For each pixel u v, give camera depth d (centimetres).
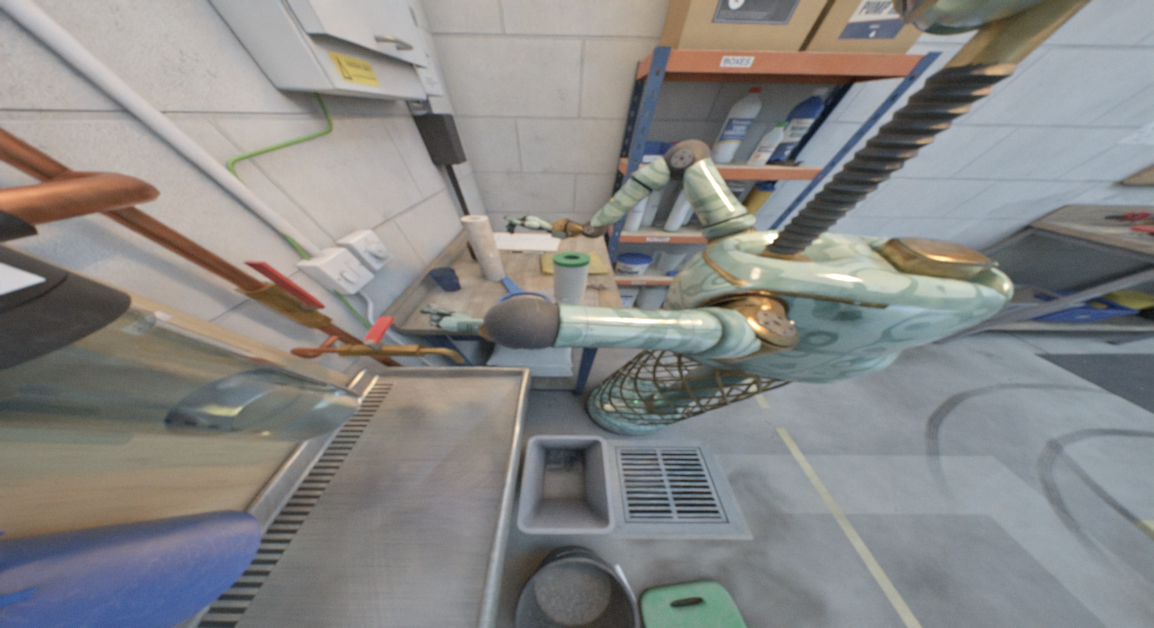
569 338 20.8
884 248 31.3
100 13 22.3
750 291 28.9
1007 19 15.6
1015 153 104.0
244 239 32.7
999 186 116.6
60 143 20.7
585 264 44.3
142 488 24.0
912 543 88.8
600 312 21.6
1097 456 113.0
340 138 46.0
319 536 32.0
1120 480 105.4
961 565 84.5
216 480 29.2
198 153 26.9
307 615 26.9
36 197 14.0
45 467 19.5
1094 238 117.5
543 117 94.0
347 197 47.8
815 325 31.3
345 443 41.1
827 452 112.8
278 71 34.0
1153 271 106.9
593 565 83.1
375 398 47.6
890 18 60.8
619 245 150.2
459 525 32.7
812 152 104.2
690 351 24.6
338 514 33.7
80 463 20.9
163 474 25.3
